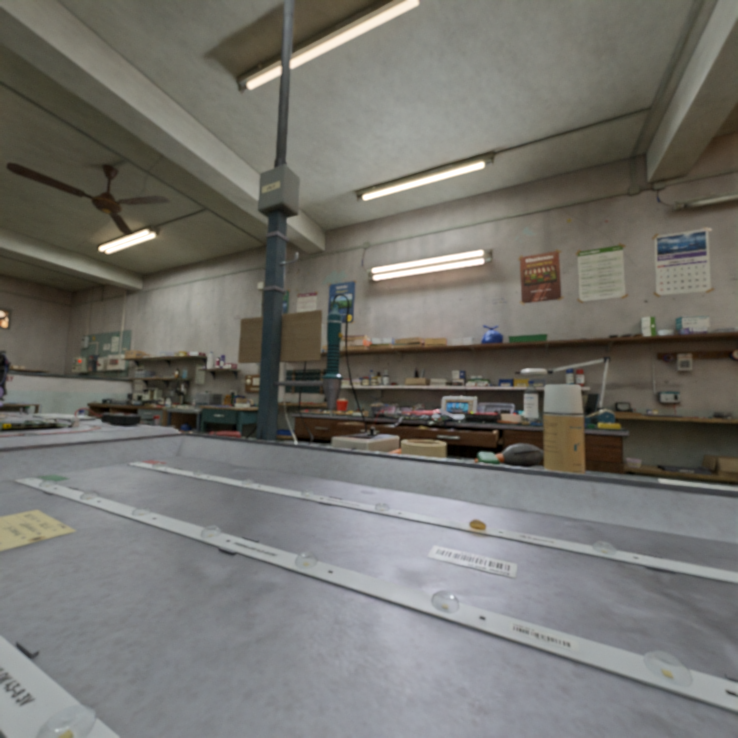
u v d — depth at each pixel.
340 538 0.270
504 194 3.023
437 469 0.439
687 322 2.281
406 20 1.720
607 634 0.165
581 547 0.263
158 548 0.243
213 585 0.198
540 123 2.326
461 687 0.132
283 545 0.254
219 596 0.187
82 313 6.311
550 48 1.835
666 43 1.794
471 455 2.694
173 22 1.760
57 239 4.309
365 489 0.416
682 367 2.333
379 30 1.770
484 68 1.955
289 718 0.117
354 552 0.246
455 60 1.914
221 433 0.994
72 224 3.912
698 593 0.204
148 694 0.125
